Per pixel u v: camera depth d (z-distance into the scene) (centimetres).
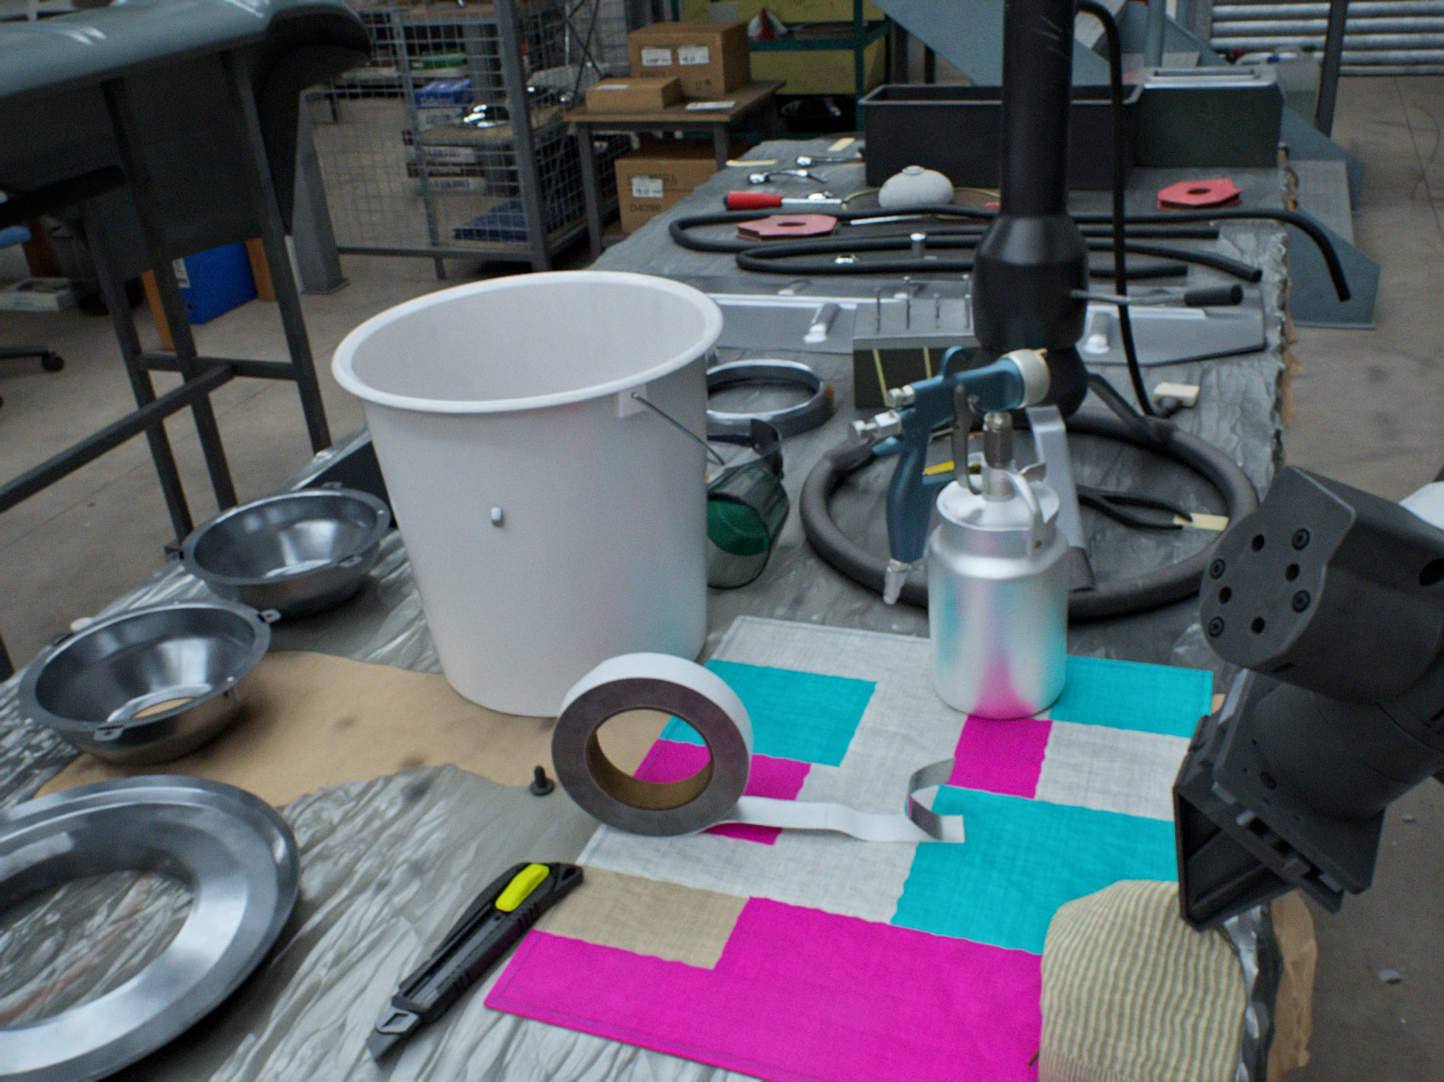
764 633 109.2
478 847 89.1
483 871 87.0
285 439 363.4
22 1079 72.6
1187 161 228.0
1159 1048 64.9
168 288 270.8
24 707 96.8
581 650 98.1
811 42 522.1
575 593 95.4
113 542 316.2
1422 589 47.6
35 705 96.9
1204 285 175.6
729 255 203.0
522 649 97.9
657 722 100.0
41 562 309.9
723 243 203.5
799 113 568.8
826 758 94.4
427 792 94.6
